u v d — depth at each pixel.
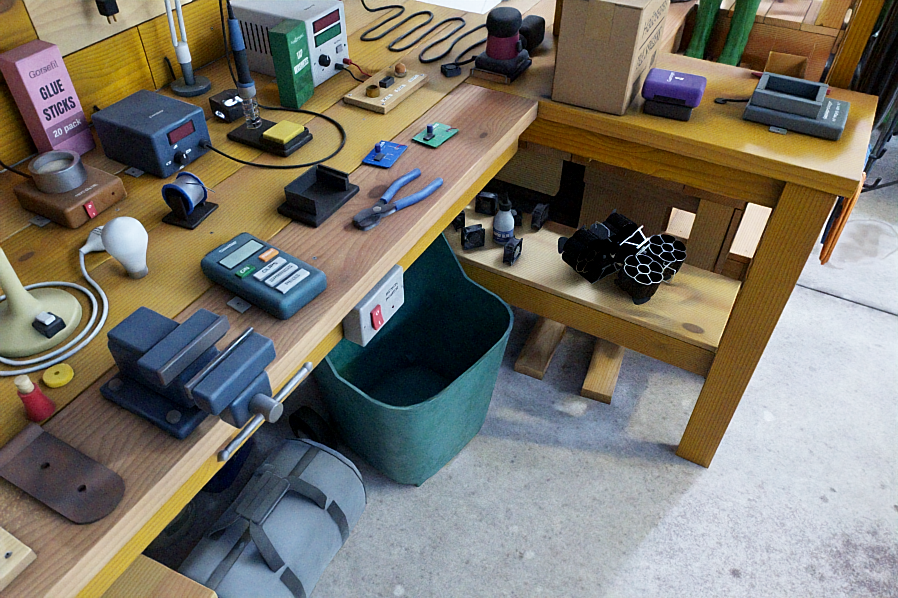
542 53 1.554
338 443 1.861
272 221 1.082
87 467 0.740
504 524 1.685
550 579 1.584
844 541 1.652
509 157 1.451
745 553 1.630
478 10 2.603
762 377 2.034
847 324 2.197
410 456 1.592
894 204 2.688
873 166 2.723
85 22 1.231
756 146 1.252
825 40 2.571
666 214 2.204
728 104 1.372
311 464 1.537
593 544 1.647
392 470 1.673
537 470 1.799
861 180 1.273
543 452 1.840
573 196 2.730
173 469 0.751
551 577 1.587
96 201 1.079
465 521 1.691
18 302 0.869
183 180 1.054
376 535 1.664
